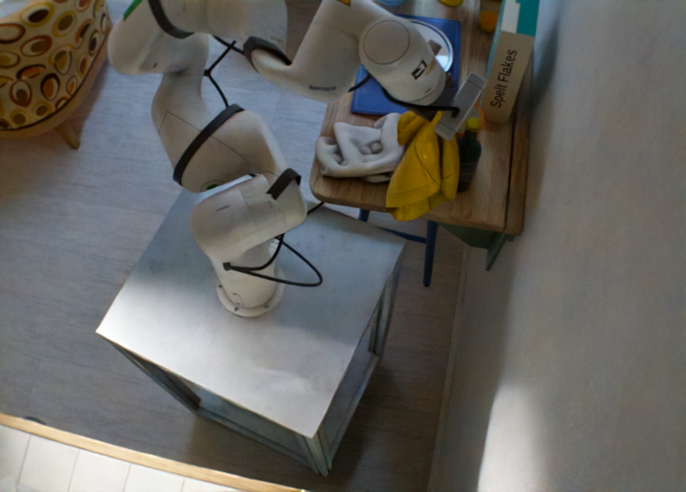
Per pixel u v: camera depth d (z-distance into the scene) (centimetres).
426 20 144.8
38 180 236.8
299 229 129.0
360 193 127.6
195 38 99.6
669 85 56.9
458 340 199.9
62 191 234.6
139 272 125.8
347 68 76.4
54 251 224.7
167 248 127.8
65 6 186.1
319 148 129.5
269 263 107.8
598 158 79.1
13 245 226.0
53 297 217.6
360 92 136.7
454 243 223.5
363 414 200.7
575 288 80.6
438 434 192.6
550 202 103.8
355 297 123.1
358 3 74.4
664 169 56.1
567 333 80.5
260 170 100.6
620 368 59.2
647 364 52.7
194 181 98.5
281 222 97.9
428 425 198.9
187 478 108.1
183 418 200.8
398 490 191.0
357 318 121.5
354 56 76.4
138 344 120.0
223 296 122.5
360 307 122.3
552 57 118.8
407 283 217.9
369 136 130.3
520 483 87.8
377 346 186.0
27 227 228.8
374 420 199.9
